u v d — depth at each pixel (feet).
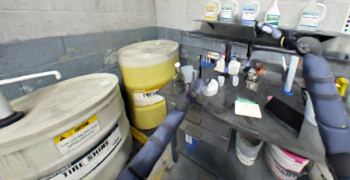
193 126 2.059
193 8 3.931
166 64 3.244
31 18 1.936
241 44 3.410
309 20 2.172
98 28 2.936
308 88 0.917
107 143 2.010
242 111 1.850
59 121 1.418
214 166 2.436
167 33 4.661
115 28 3.324
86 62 2.766
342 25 2.531
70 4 2.385
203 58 3.939
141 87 2.887
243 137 3.065
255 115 1.786
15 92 1.855
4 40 1.714
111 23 3.206
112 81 2.463
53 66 2.255
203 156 2.605
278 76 3.057
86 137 1.695
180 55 4.664
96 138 1.814
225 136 1.804
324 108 0.798
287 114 1.719
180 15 4.207
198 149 2.742
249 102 2.059
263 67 2.983
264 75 3.071
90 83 2.322
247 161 2.250
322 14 2.156
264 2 3.061
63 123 1.456
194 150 2.713
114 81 2.476
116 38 3.383
